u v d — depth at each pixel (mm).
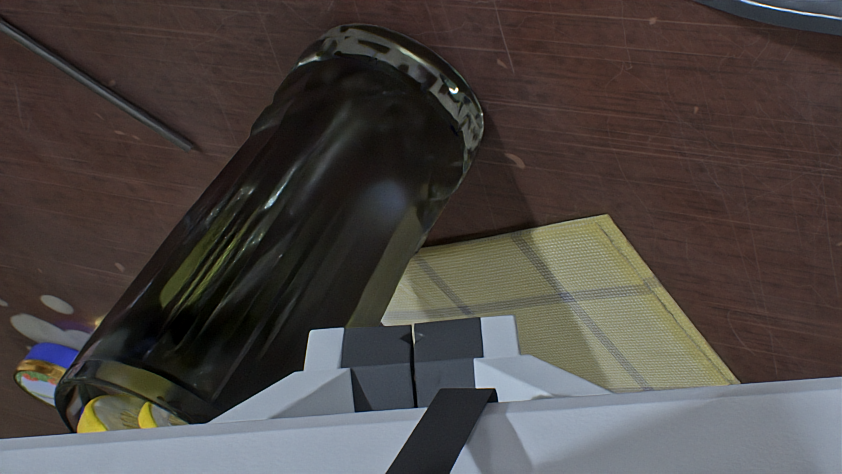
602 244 562
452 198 589
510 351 228
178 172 667
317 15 543
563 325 616
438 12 513
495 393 199
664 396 191
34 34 635
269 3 550
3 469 187
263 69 582
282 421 194
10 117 697
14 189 749
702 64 476
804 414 183
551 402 192
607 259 568
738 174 506
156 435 192
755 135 489
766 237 524
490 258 601
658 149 515
